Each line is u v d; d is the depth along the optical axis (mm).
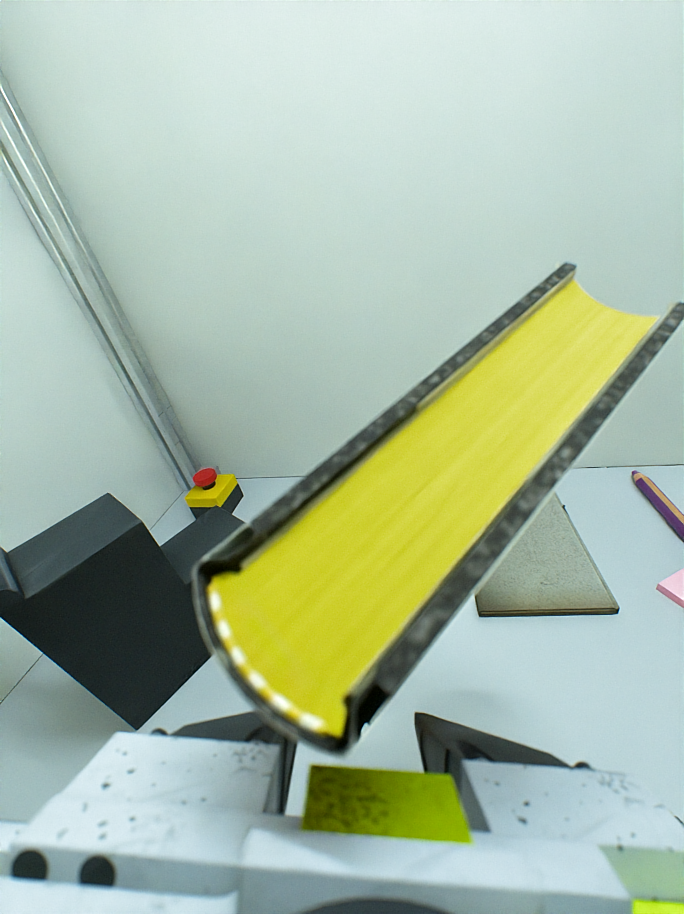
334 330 546
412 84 381
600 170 386
